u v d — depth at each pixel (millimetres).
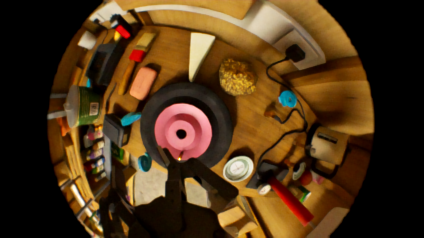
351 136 156
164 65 248
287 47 141
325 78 129
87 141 469
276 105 291
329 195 178
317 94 245
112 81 232
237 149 301
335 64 73
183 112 229
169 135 219
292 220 308
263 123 296
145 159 238
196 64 227
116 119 231
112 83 233
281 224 357
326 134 230
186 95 228
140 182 1245
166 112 219
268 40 164
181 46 242
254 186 318
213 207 64
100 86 225
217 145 250
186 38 238
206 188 88
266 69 249
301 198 278
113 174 70
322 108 282
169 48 239
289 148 322
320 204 203
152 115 228
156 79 252
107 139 613
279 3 56
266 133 302
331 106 215
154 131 226
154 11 159
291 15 69
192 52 221
